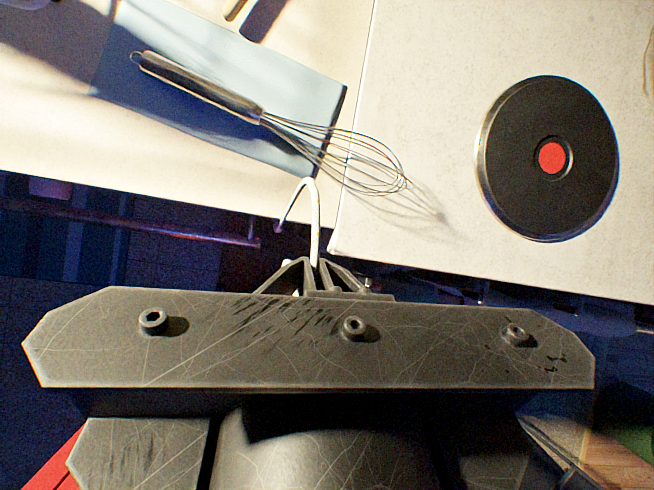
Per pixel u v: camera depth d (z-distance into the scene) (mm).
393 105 322
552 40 350
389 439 62
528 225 349
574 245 371
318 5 305
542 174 351
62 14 268
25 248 1058
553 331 72
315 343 58
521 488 1379
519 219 347
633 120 375
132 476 62
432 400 79
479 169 338
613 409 1439
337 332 61
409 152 328
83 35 272
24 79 266
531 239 359
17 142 268
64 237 1076
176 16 282
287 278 124
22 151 269
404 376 55
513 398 82
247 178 303
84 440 65
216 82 291
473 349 63
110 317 55
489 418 85
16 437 1092
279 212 310
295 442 59
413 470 61
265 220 1197
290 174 310
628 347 1539
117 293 59
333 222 320
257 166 304
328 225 320
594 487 922
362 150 319
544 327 72
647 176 383
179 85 267
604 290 382
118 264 1111
